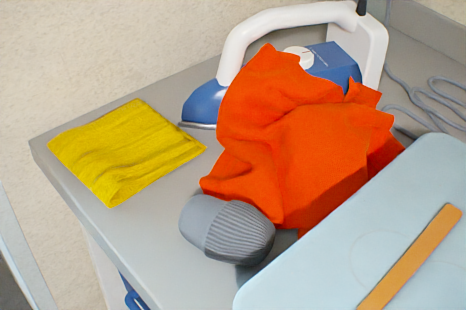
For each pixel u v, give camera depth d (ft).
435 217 1.380
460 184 1.488
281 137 1.926
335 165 1.791
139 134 2.079
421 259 1.274
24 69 1.900
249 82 1.967
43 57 1.930
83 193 1.862
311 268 1.269
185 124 2.131
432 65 2.546
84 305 3.004
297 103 2.005
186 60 2.465
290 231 1.748
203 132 2.124
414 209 1.415
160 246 1.693
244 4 2.513
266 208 1.743
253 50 2.603
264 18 1.922
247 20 1.939
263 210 1.748
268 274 1.255
